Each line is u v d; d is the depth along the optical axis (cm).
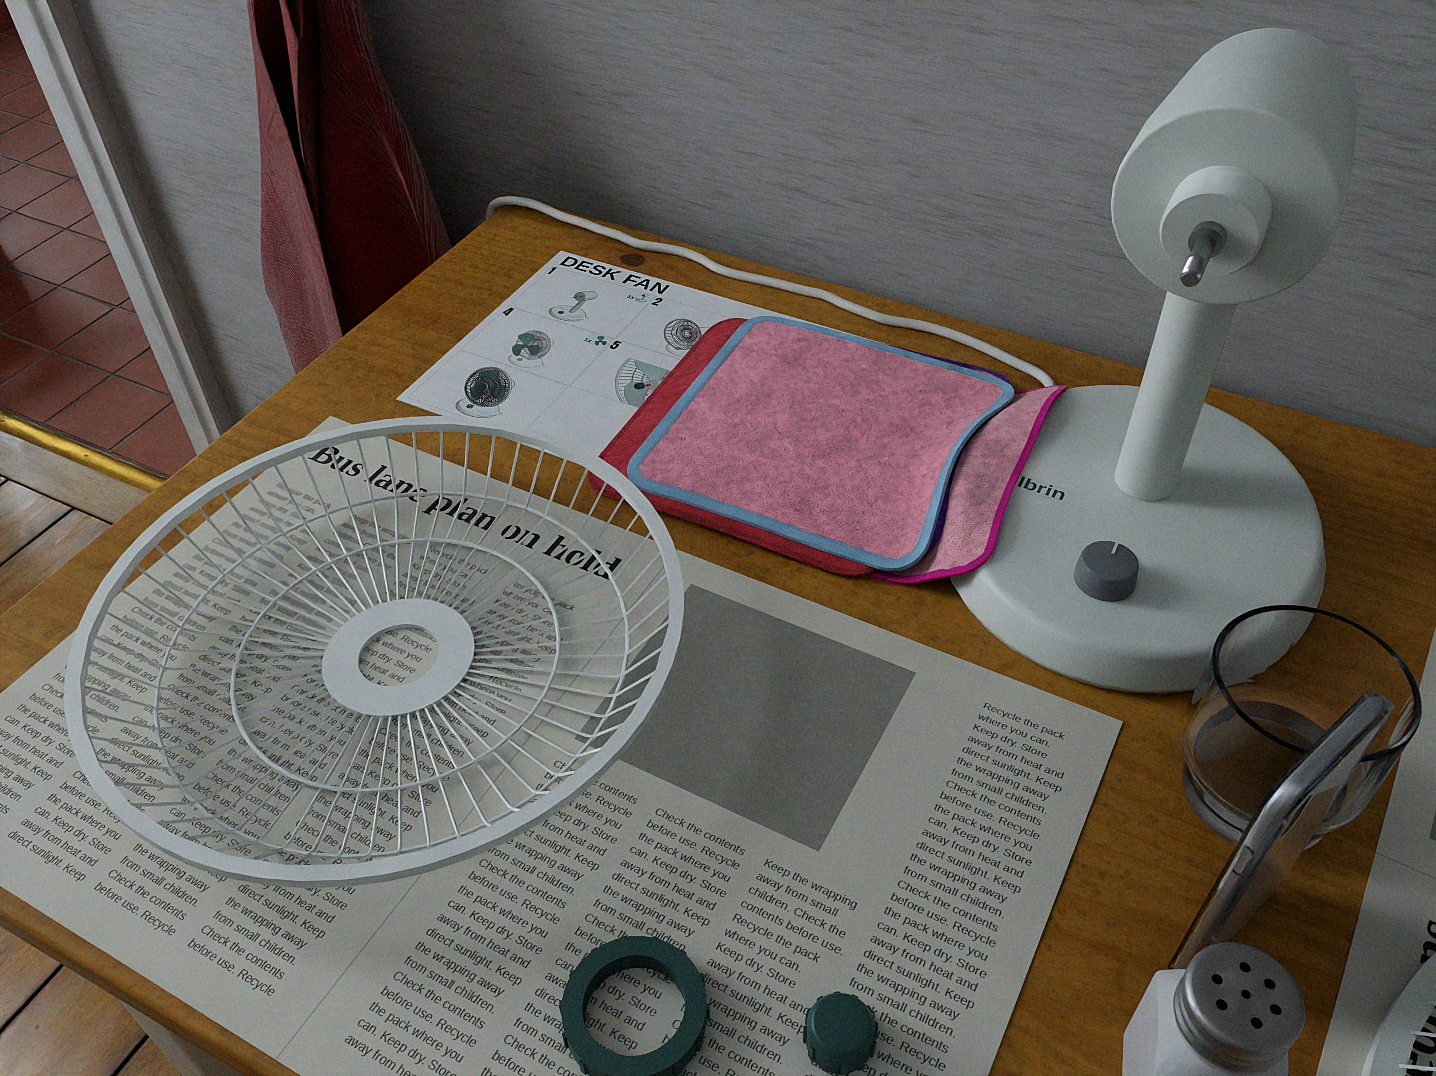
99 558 70.8
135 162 125.5
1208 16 69.5
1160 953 53.3
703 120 89.9
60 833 58.0
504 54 94.6
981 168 82.1
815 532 70.2
